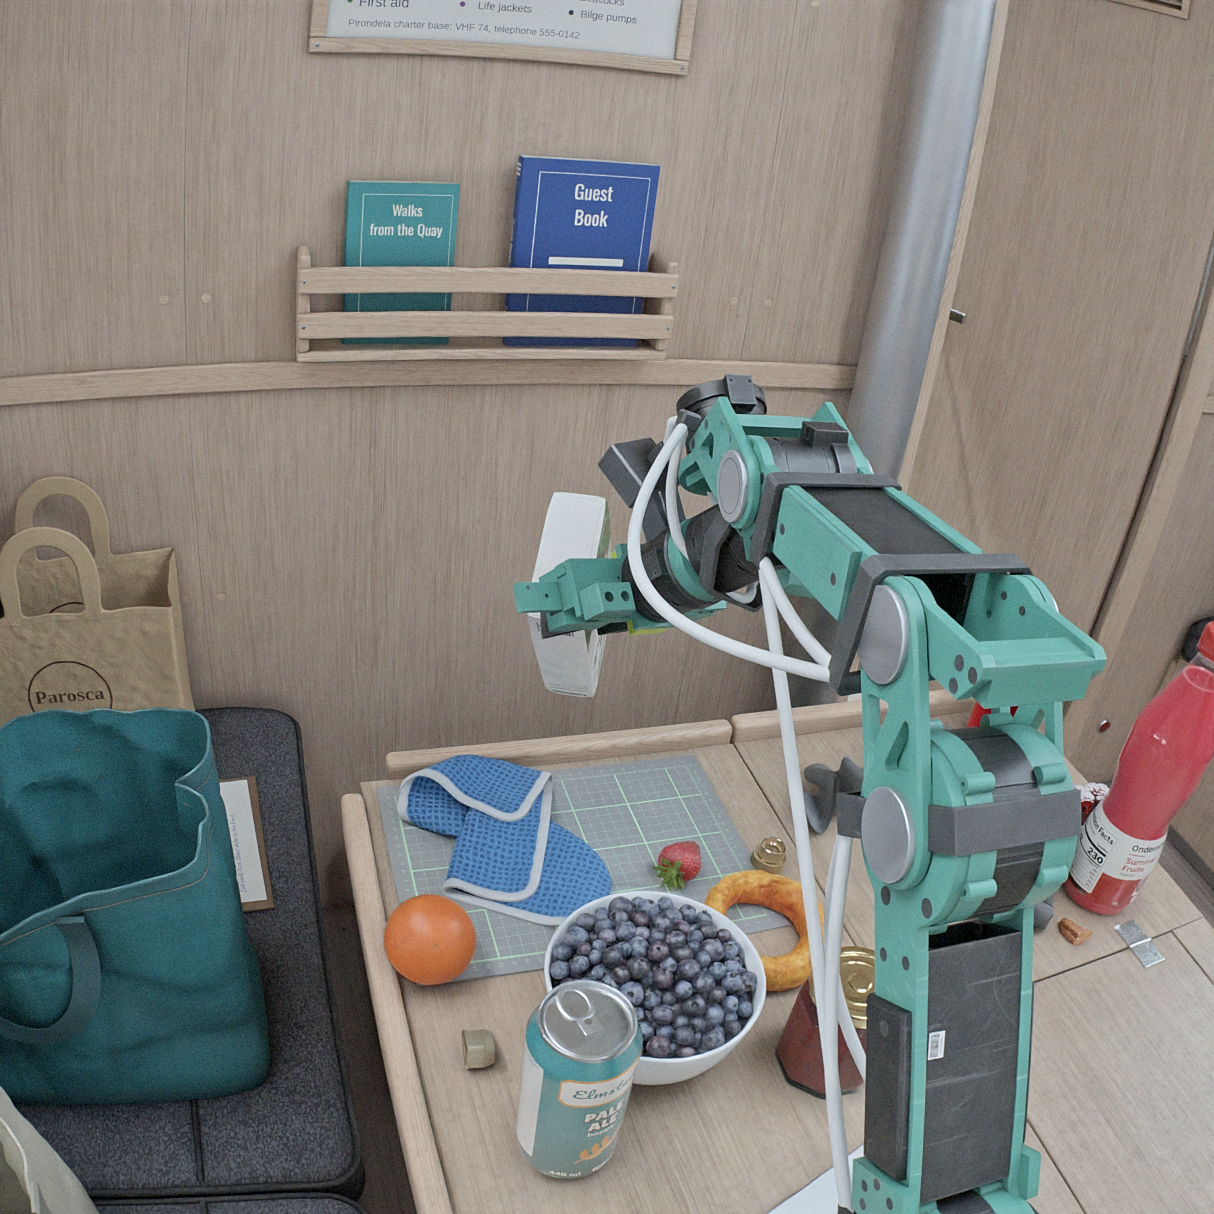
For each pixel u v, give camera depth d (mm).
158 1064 809
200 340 1122
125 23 903
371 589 1363
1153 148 1507
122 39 912
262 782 1248
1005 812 384
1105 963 779
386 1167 1252
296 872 1137
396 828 849
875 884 442
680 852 818
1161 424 1659
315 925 1088
